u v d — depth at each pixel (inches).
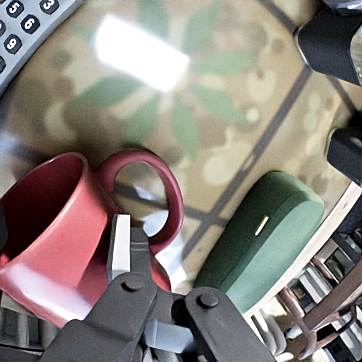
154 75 4.95
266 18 4.85
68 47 4.03
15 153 4.71
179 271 8.56
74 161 4.70
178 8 4.28
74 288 3.15
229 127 6.16
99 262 3.49
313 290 69.40
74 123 4.91
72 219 3.10
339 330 19.86
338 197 9.80
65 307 3.16
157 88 5.12
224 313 1.99
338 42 3.87
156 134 5.67
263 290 7.95
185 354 2.15
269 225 6.32
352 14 3.70
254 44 5.16
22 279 2.61
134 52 4.55
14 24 2.83
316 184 8.61
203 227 7.71
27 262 2.58
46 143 4.89
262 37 5.11
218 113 5.87
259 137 6.61
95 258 3.42
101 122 5.11
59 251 2.90
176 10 4.29
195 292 2.25
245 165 6.96
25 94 4.17
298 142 7.19
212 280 7.91
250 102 5.97
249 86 5.73
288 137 6.95
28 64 3.88
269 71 5.66
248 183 7.35
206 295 2.15
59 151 5.10
